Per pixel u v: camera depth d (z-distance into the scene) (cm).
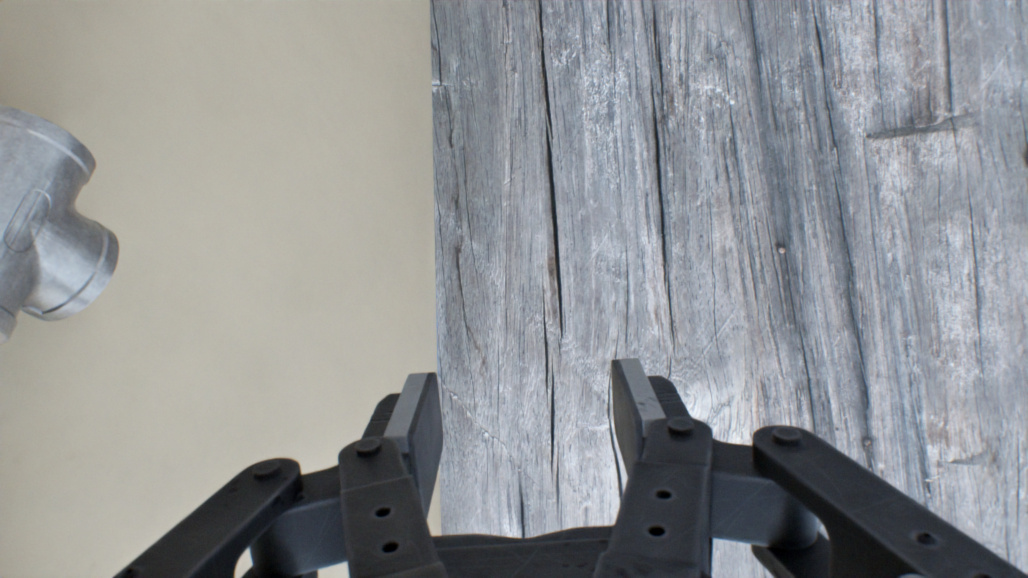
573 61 79.0
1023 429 64.4
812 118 70.6
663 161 75.5
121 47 41.5
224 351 49.1
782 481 11.6
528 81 80.7
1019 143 64.8
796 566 11.8
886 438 68.2
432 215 83.9
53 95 37.2
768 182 72.0
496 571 9.6
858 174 69.2
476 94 82.9
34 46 36.2
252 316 52.1
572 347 78.7
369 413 68.2
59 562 36.8
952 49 66.6
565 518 78.8
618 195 77.1
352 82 66.9
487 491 81.9
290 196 57.0
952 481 66.3
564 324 79.0
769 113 72.0
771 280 71.8
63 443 37.2
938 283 66.8
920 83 67.5
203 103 47.8
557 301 79.3
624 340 76.8
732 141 73.2
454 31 83.9
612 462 77.1
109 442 39.9
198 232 47.0
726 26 73.5
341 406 63.4
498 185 81.8
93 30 39.7
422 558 9.1
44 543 36.0
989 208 65.5
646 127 76.2
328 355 61.6
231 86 50.6
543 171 80.0
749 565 72.2
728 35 73.4
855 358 69.1
